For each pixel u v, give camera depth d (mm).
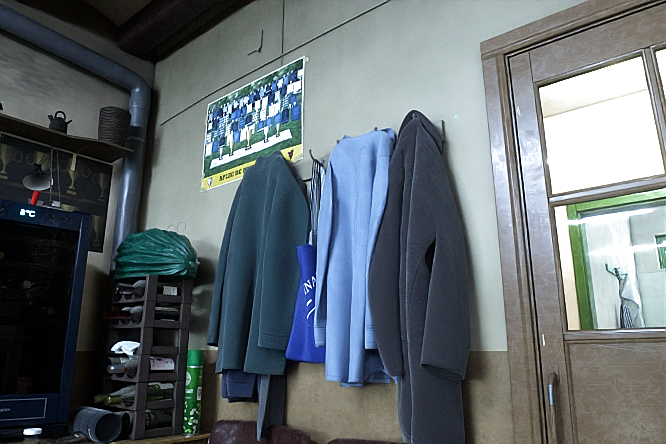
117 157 2600
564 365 1209
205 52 2655
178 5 2472
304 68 2088
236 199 2009
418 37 1723
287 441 1608
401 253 1395
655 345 1103
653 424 1073
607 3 1301
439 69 1638
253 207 1946
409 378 1307
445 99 1599
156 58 3029
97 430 1842
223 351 1731
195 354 1956
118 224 2560
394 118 1719
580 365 1197
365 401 1562
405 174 1482
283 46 2215
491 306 1363
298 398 1743
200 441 1922
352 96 1872
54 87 2498
